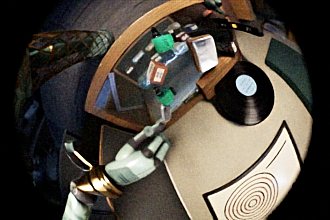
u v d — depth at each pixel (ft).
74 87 2.521
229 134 0.861
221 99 0.861
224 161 0.743
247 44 0.753
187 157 1.140
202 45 0.642
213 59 0.751
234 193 0.310
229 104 0.765
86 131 2.831
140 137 0.362
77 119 3.715
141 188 0.734
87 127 3.011
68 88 2.289
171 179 1.099
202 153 1.019
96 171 0.216
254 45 0.575
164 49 0.586
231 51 0.616
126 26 1.920
